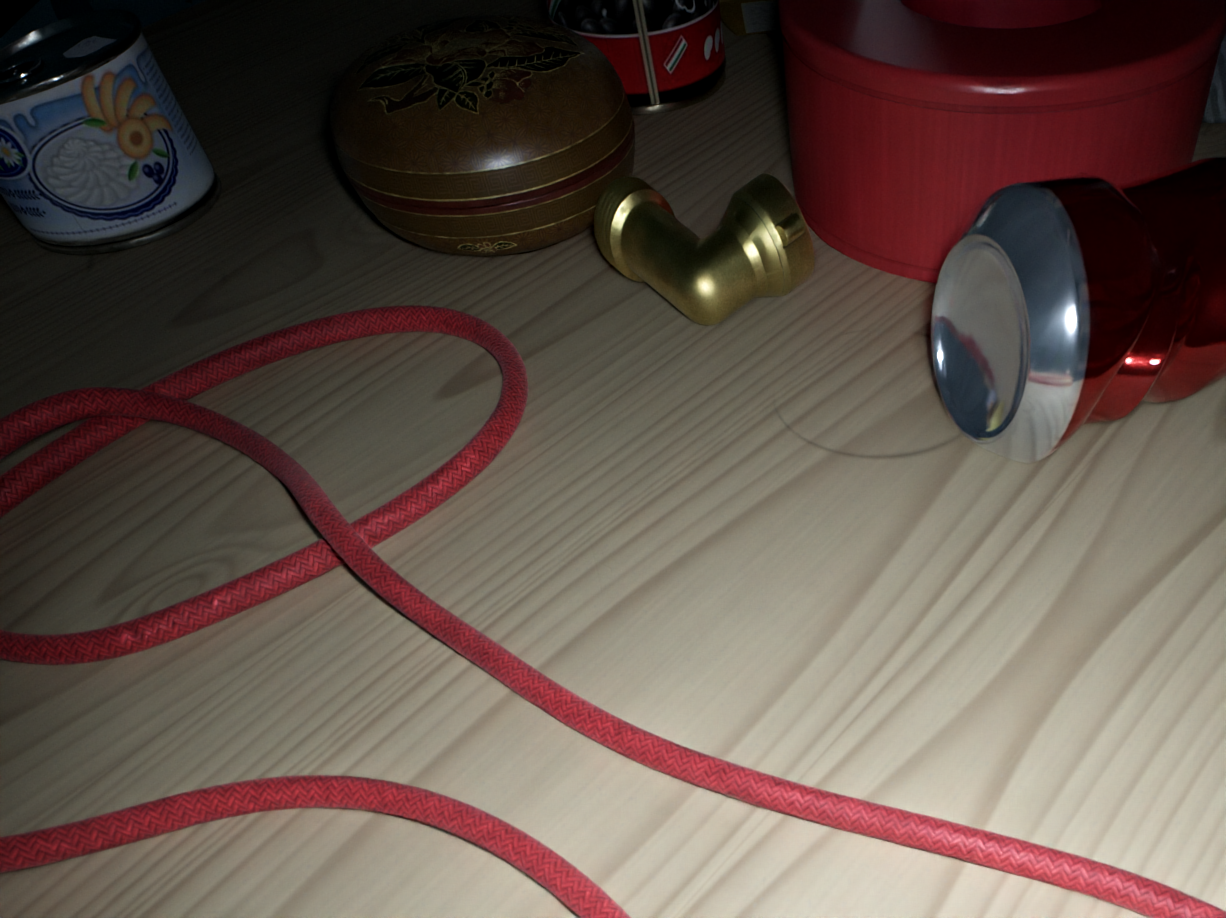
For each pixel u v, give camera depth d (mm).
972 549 236
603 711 202
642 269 285
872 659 217
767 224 271
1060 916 182
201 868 192
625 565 235
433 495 243
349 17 429
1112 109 259
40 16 439
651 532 241
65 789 203
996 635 220
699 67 363
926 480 250
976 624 222
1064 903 184
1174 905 175
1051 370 219
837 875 188
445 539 242
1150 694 210
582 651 220
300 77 394
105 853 194
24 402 277
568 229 300
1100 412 244
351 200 337
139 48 298
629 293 301
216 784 203
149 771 205
